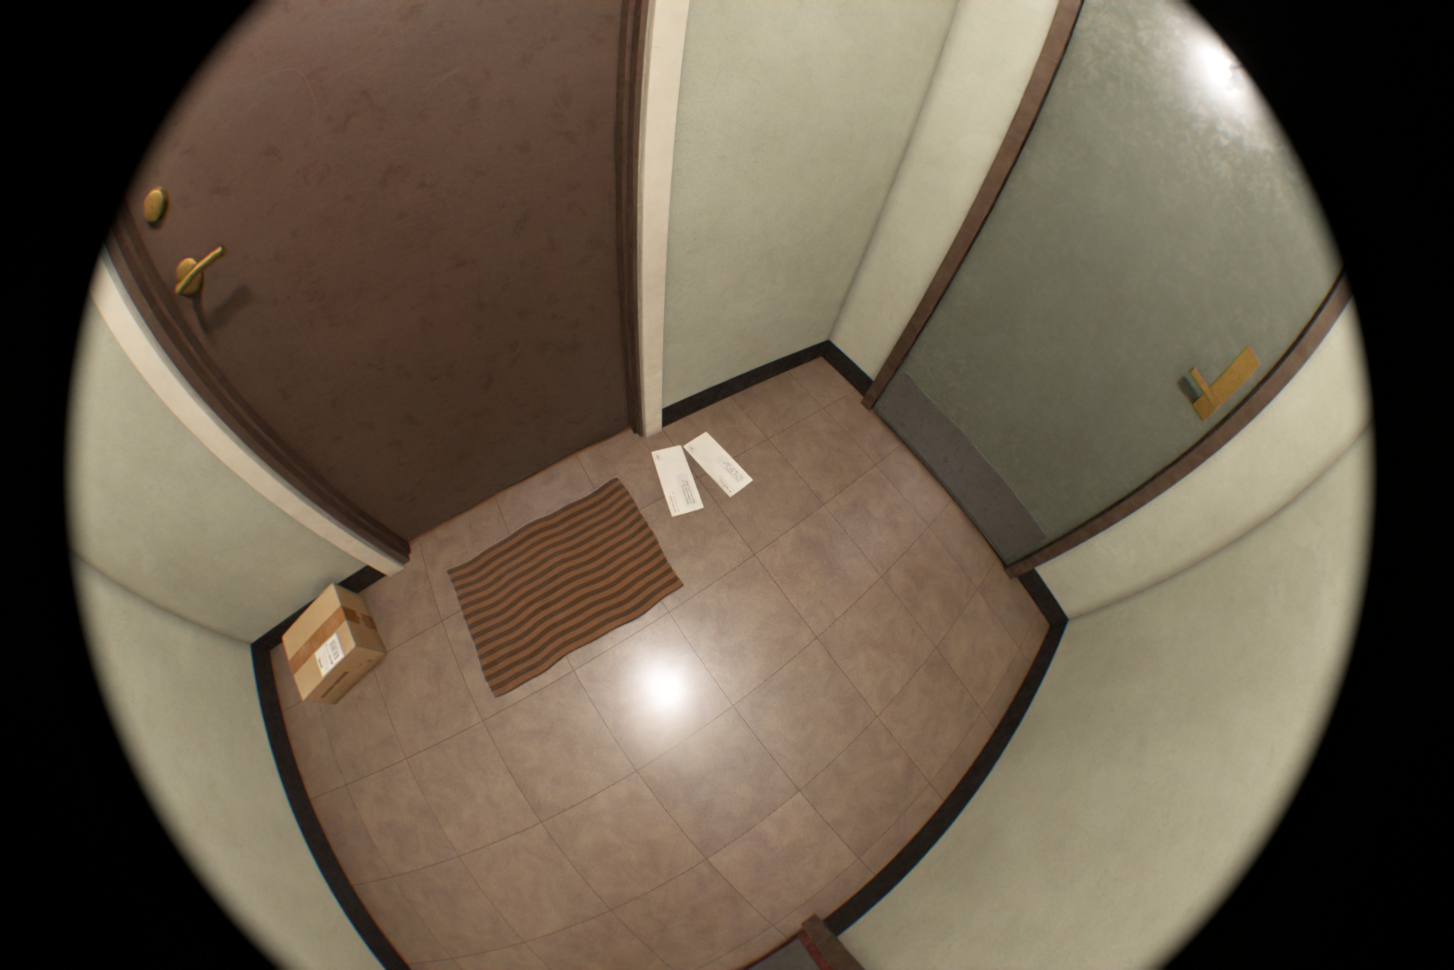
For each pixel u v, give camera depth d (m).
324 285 0.343
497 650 0.821
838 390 1.501
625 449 1.208
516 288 0.631
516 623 0.871
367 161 0.265
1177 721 0.267
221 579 0.349
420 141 0.303
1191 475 0.475
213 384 0.223
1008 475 1.041
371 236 0.357
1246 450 0.293
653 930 0.488
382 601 0.807
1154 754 0.270
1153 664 0.449
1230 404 0.313
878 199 0.949
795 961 0.396
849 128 0.667
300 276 0.297
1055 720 0.649
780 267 0.984
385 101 0.214
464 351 0.652
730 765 0.772
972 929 0.262
